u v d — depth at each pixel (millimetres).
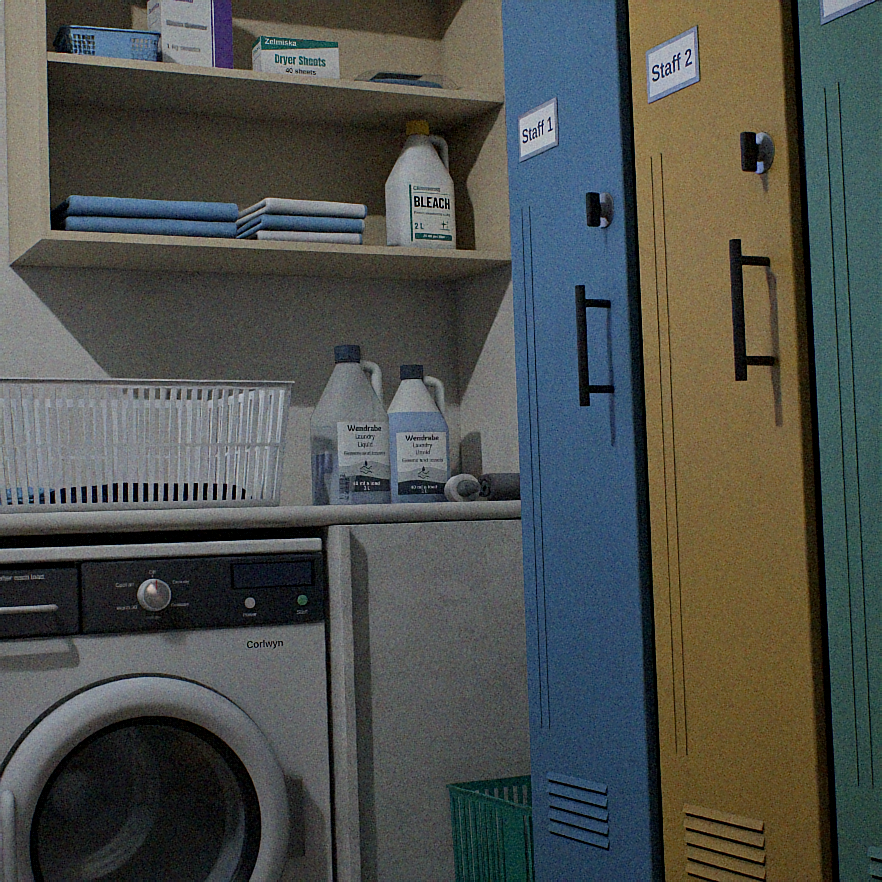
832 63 1548
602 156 1921
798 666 1602
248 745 2432
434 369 3321
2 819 2235
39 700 2351
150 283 3076
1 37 2984
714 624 1728
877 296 1494
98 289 3032
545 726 2055
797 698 1604
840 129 1537
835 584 1551
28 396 2411
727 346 1703
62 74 2827
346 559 2523
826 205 1556
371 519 2585
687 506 1770
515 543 2676
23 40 2837
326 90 2989
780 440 1624
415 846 2565
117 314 3045
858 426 1520
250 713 2487
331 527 2549
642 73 1842
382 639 2563
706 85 1732
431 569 2608
